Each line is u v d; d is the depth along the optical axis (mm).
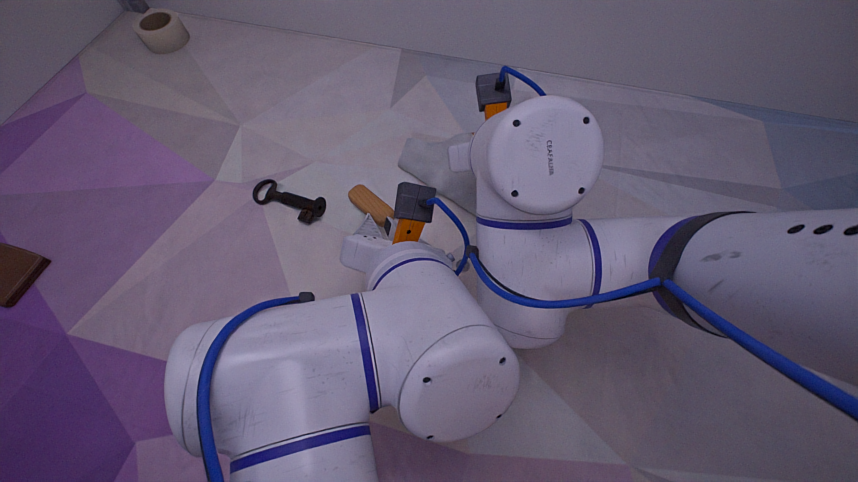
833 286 178
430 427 269
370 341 278
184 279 615
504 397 280
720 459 481
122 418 520
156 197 693
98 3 908
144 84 837
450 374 253
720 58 701
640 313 571
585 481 474
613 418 506
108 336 574
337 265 620
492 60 835
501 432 501
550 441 495
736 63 701
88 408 528
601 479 474
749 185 674
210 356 250
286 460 234
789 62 675
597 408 512
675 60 727
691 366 534
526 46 785
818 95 711
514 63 826
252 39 902
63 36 857
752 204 655
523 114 295
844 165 689
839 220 196
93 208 685
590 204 663
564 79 812
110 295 605
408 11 789
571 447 491
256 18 911
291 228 655
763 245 224
